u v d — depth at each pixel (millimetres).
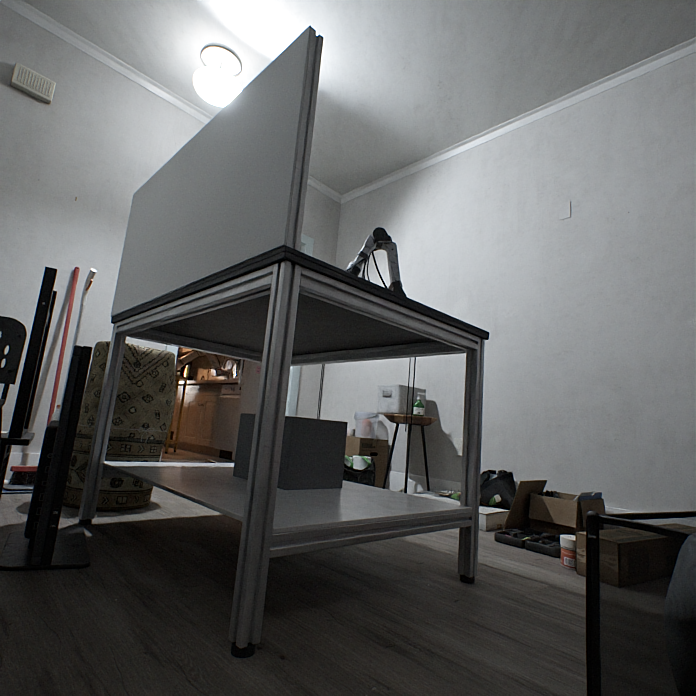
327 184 4219
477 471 1471
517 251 2995
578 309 2645
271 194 1042
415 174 3800
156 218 1650
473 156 3402
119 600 1049
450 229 3427
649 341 2358
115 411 2023
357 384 3819
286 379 953
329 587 1257
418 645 955
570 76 2758
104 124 2891
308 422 1528
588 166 2763
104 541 1506
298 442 1492
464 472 1473
